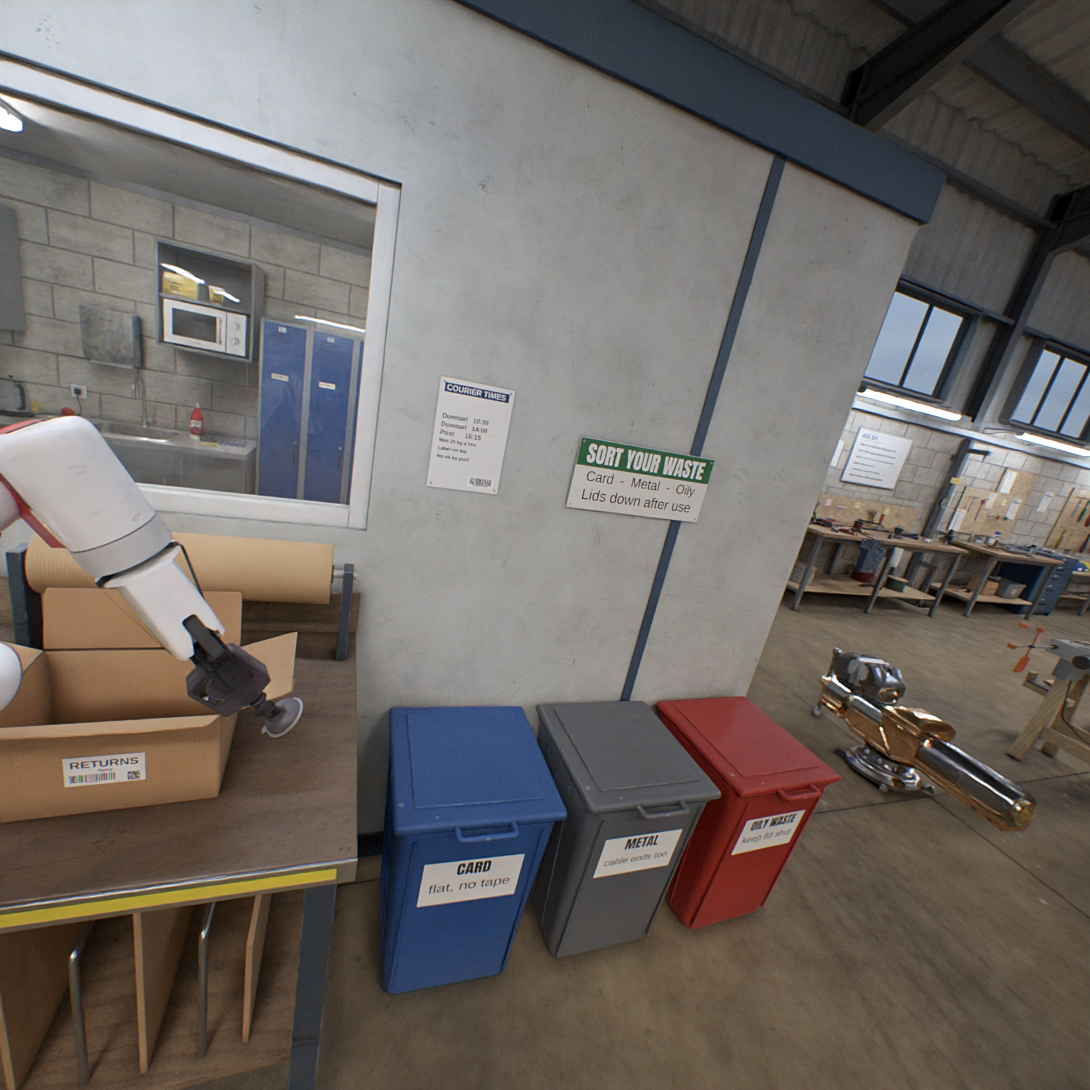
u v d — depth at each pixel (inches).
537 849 51.37
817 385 66.84
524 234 49.66
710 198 54.18
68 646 34.71
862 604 242.03
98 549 17.57
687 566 70.22
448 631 61.83
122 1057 40.30
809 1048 57.25
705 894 65.32
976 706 155.03
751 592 75.79
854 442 227.73
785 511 72.50
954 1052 59.77
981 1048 60.78
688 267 55.97
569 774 56.93
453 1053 50.71
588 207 50.67
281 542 46.34
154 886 27.31
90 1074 39.07
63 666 34.93
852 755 111.90
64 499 16.58
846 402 69.33
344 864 30.75
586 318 54.32
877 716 110.39
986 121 200.98
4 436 16.18
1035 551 279.46
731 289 58.45
